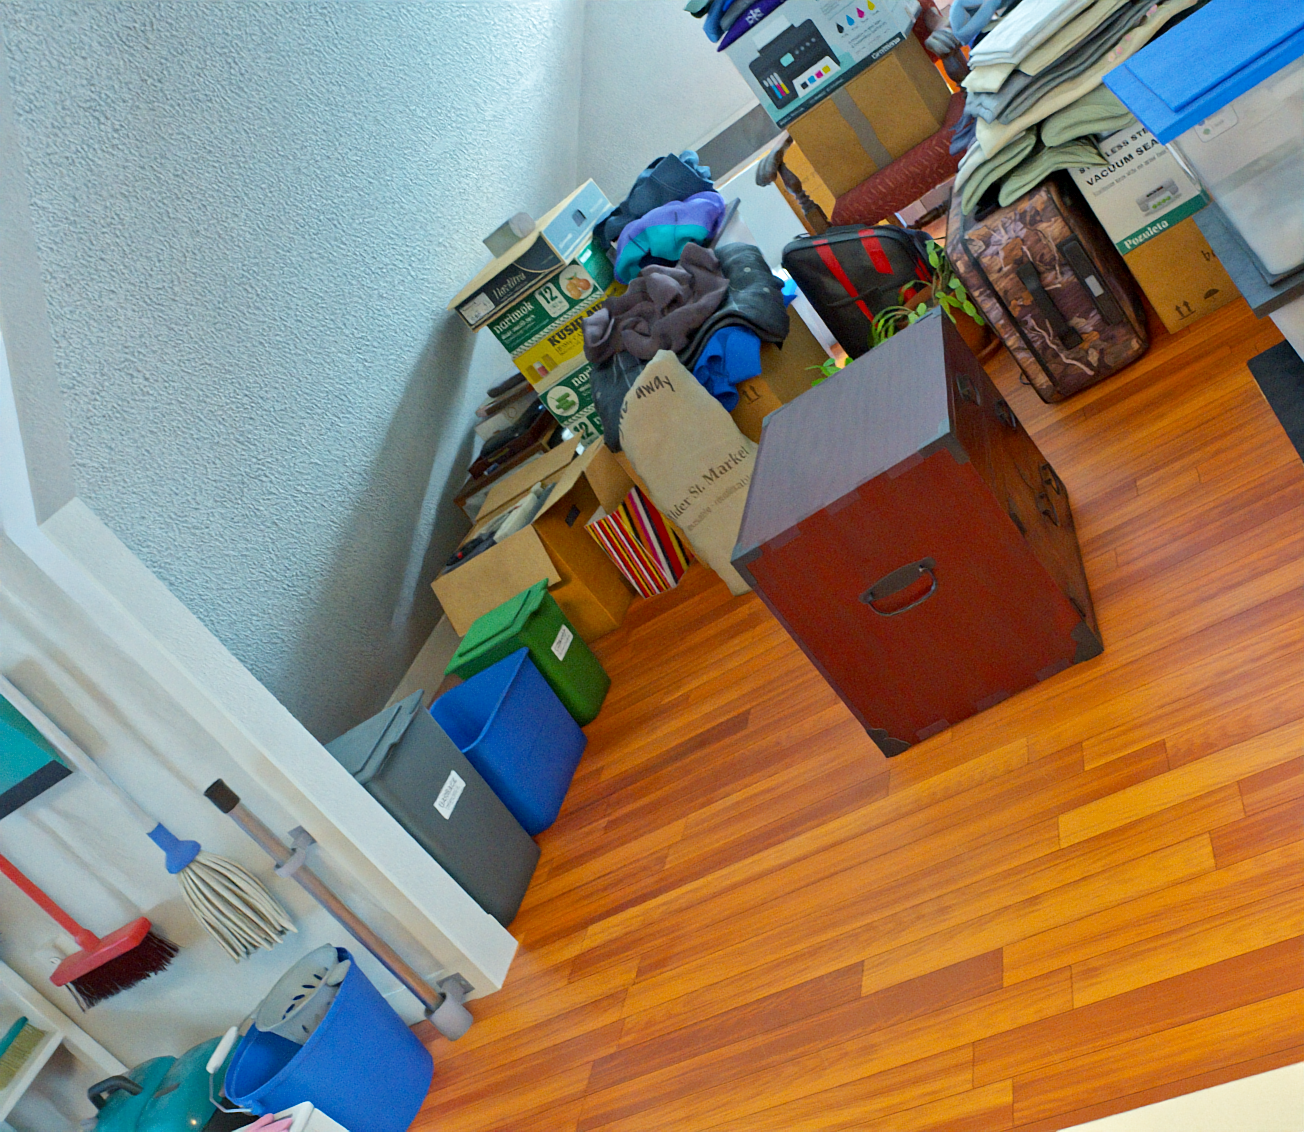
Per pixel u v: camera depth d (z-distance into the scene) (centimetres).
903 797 217.8
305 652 341.9
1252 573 204.8
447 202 383.9
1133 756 189.3
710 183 387.3
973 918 184.3
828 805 230.4
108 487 237.1
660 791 275.6
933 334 240.1
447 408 419.6
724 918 223.7
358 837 243.1
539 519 362.1
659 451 314.7
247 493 292.1
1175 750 184.7
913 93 380.8
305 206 293.7
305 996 249.3
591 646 372.6
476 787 279.5
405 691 423.1
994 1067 161.1
